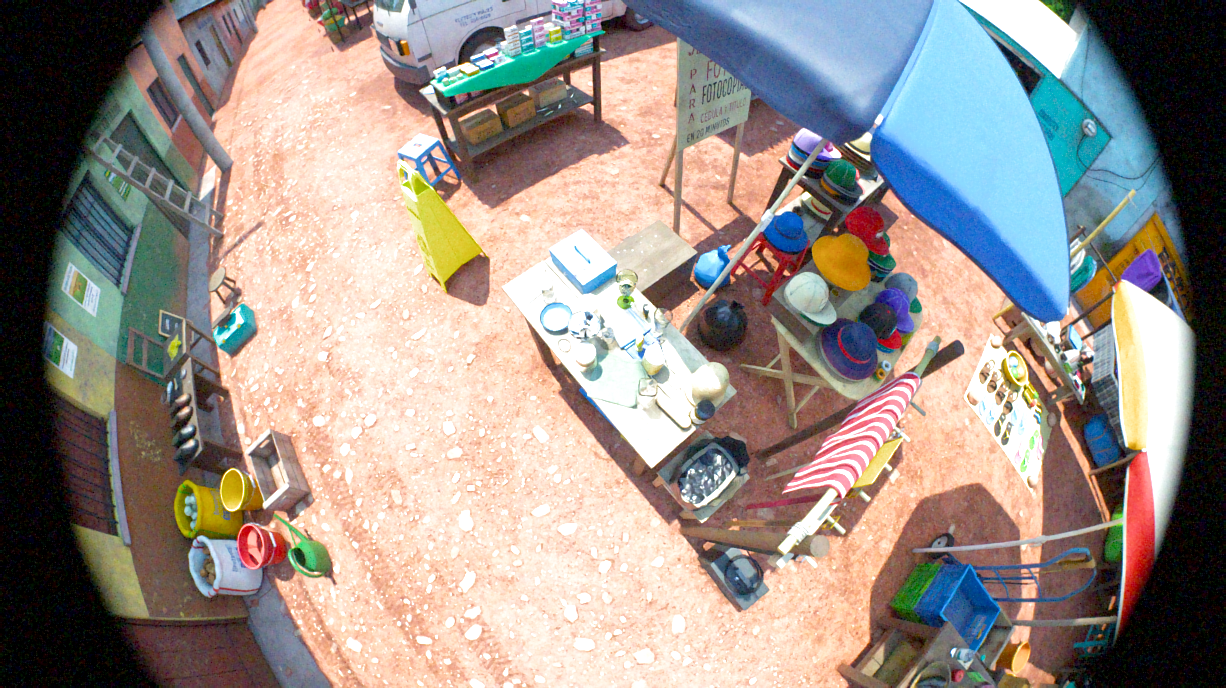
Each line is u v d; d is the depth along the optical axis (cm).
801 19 44.6
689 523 198.6
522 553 190.7
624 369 149.8
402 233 282.8
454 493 202.7
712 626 174.6
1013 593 160.9
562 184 302.9
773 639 169.6
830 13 43.7
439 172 313.2
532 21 219.7
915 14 40.3
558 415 223.5
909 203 48.2
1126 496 31.3
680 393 146.5
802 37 43.9
